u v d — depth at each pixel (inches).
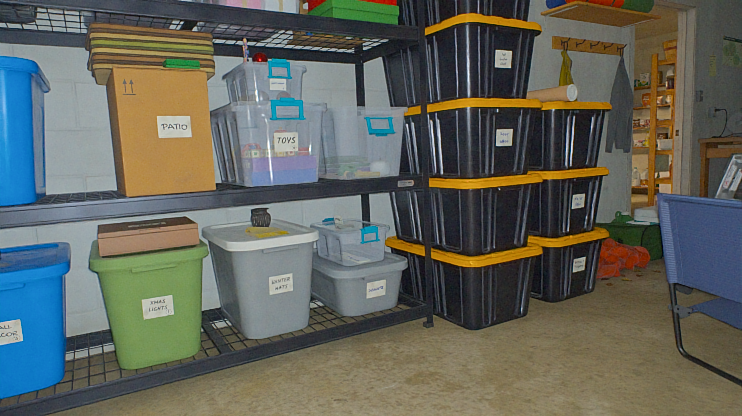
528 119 90.49
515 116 88.75
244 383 73.26
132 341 67.70
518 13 88.61
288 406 66.03
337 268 85.49
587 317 94.65
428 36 89.43
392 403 65.66
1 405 69.70
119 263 64.44
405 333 90.42
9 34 75.55
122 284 65.77
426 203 89.93
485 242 89.48
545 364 75.30
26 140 60.43
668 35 279.07
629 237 135.56
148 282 67.33
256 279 75.73
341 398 67.57
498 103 84.79
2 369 61.10
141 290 67.07
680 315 74.79
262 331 77.79
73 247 83.75
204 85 69.02
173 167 67.77
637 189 303.73
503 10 86.36
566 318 94.59
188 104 68.12
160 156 66.78
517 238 93.16
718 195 102.76
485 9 84.32
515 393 66.91
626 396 64.89
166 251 68.44
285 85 77.98
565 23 142.00
